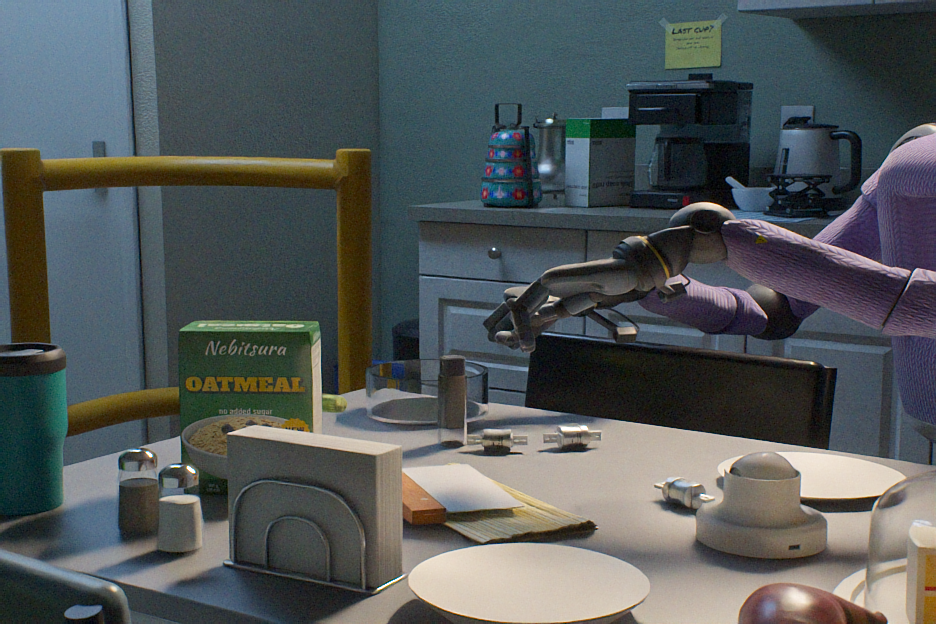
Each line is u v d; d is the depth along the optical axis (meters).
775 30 3.458
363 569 1.098
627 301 1.770
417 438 1.616
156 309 3.559
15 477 1.310
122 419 3.311
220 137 3.635
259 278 3.811
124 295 3.591
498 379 3.329
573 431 1.560
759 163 3.529
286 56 3.809
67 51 3.585
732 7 3.510
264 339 1.350
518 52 3.869
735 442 1.602
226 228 3.686
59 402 1.320
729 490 1.222
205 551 1.207
